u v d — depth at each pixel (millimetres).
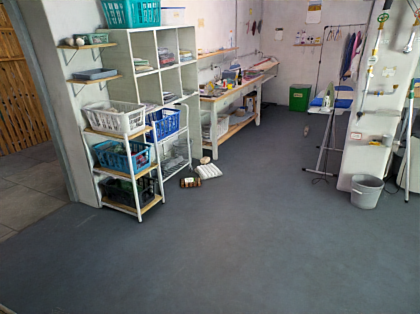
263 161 4062
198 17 4159
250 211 3041
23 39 2620
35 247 2730
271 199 3223
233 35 5137
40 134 5435
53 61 2610
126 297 2189
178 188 3514
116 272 2404
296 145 4498
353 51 4959
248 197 3275
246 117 4895
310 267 2363
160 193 3355
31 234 2898
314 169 3794
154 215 3055
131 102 2920
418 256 2458
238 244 2616
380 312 2033
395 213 2941
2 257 2653
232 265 2405
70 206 3289
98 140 3051
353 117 2976
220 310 2057
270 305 2077
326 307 2057
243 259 2458
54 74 2676
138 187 3056
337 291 2166
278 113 5969
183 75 3779
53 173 4024
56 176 3943
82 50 2723
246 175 3727
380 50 2663
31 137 4819
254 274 2317
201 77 4508
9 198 3509
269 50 6158
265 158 4144
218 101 3874
